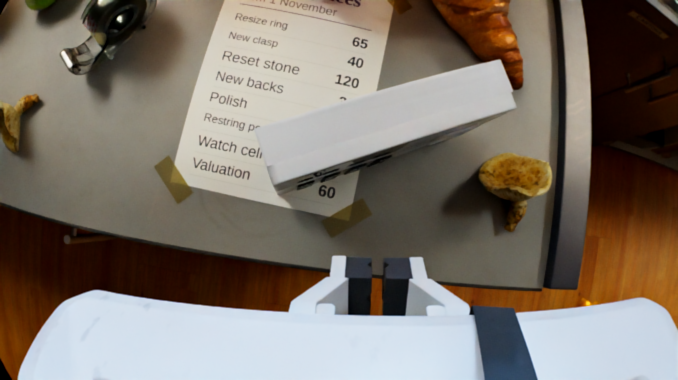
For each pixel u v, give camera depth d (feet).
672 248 4.520
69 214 1.049
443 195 1.183
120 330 0.333
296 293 3.885
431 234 1.172
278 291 3.866
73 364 0.274
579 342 0.319
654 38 1.580
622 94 2.484
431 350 0.330
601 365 0.285
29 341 3.426
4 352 3.304
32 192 1.033
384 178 1.166
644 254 4.421
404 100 0.796
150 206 1.085
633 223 4.413
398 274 0.490
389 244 1.156
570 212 1.191
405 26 1.204
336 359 0.322
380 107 0.789
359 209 1.150
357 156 0.778
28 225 3.557
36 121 1.047
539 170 1.102
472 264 1.181
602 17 1.641
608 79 2.329
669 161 4.181
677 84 1.941
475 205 1.193
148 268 3.728
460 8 1.091
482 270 1.184
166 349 0.319
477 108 0.813
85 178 1.063
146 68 1.105
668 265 4.494
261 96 1.139
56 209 1.044
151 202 1.086
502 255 1.194
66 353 0.281
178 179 1.096
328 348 0.334
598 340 0.316
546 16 1.276
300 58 1.159
